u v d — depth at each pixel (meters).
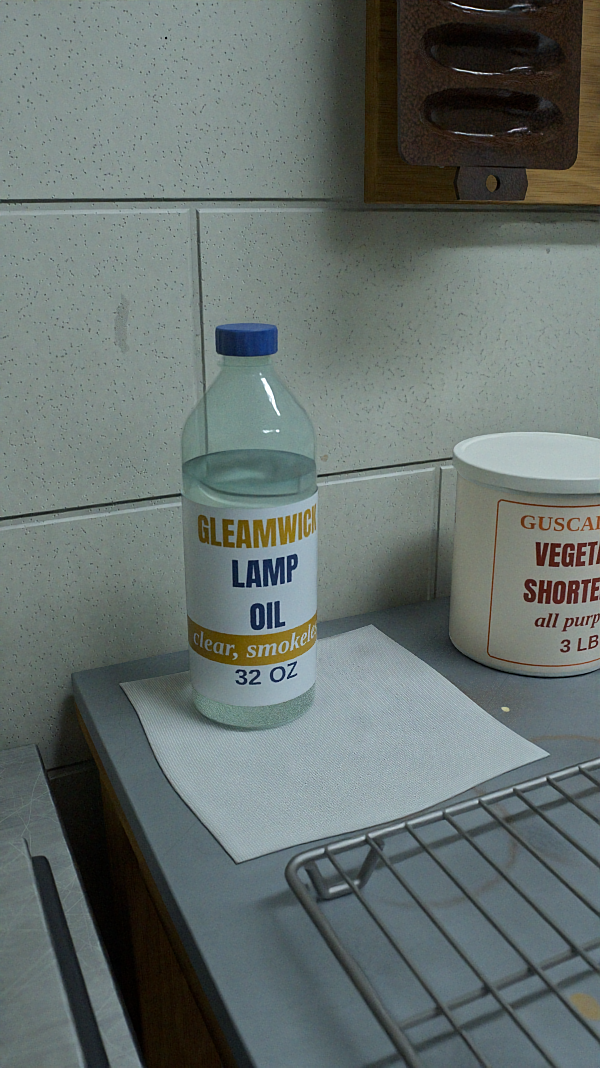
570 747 0.545
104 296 0.582
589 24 0.649
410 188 0.630
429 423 0.719
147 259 0.587
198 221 0.593
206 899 0.424
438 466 0.736
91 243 0.569
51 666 0.645
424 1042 0.347
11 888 0.417
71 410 0.596
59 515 0.614
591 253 0.736
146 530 0.645
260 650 0.542
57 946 0.406
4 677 0.633
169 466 0.637
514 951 0.391
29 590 0.621
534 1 0.587
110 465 0.619
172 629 0.678
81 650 0.651
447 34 0.564
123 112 0.552
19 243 0.550
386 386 0.692
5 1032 0.340
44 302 0.568
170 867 0.446
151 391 0.615
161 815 0.486
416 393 0.706
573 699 0.599
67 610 0.638
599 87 0.669
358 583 0.738
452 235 0.676
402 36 0.541
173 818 0.483
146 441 0.624
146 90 0.554
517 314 0.723
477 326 0.711
